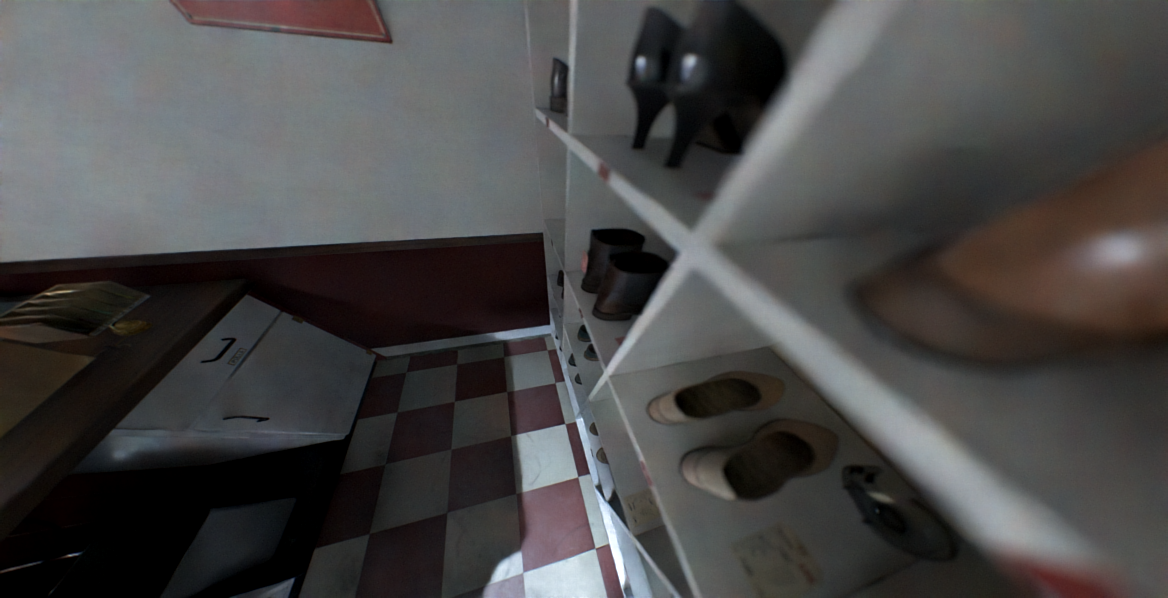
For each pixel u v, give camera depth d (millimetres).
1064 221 59
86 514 746
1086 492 60
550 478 1146
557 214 818
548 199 761
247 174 577
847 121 88
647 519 516
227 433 737
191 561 657
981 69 81
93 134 471
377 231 778
